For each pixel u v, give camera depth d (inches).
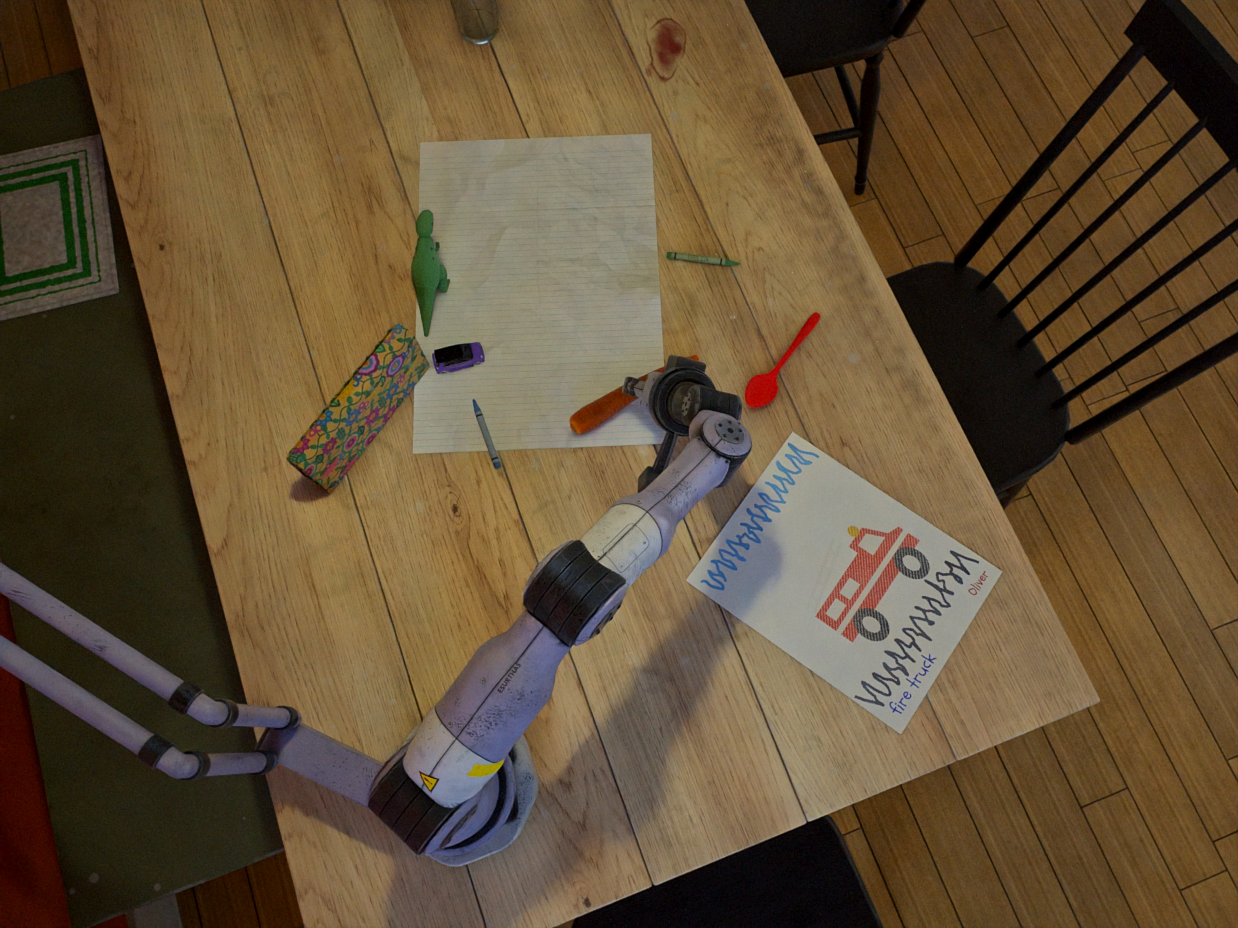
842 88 75.63
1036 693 39.27
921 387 43.18
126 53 48.69
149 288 44.84
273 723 33.14
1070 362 75.68
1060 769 66.83
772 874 48.61
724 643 39.93
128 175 46.62
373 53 48.60
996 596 40.43
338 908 37.08
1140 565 70.96
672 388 36.68
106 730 27.90
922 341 57.07
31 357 57.09
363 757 35.32
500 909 37.04
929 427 42.63
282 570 40.93
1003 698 39.22
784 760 38.59
